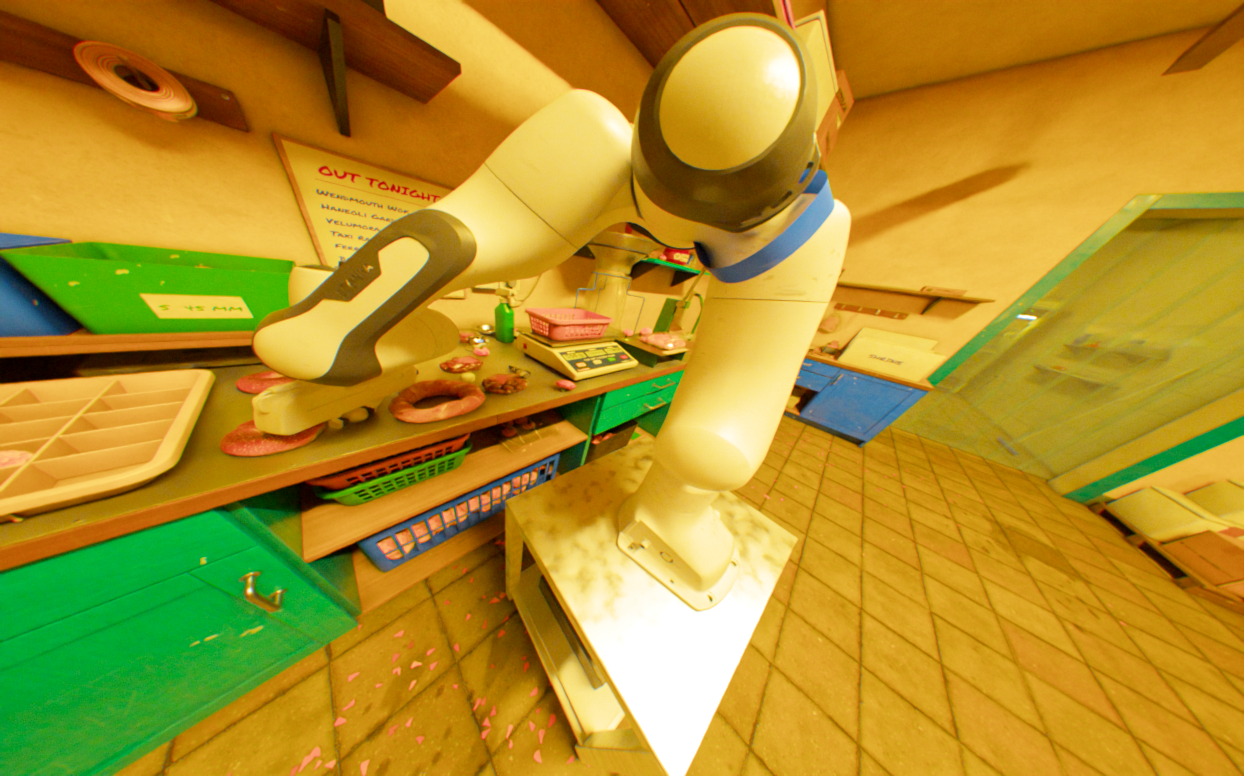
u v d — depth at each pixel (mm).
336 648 619
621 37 833
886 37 1434
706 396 249
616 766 346
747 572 415
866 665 747
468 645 658
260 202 569
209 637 394
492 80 698
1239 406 1360
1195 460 1439
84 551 257
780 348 226
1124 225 1393
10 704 288
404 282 203
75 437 294
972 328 1822
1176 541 1301
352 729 522
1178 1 1101
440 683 594
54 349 361
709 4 703
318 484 449
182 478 297
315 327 212
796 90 124
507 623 710
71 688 316
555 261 263
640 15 763
